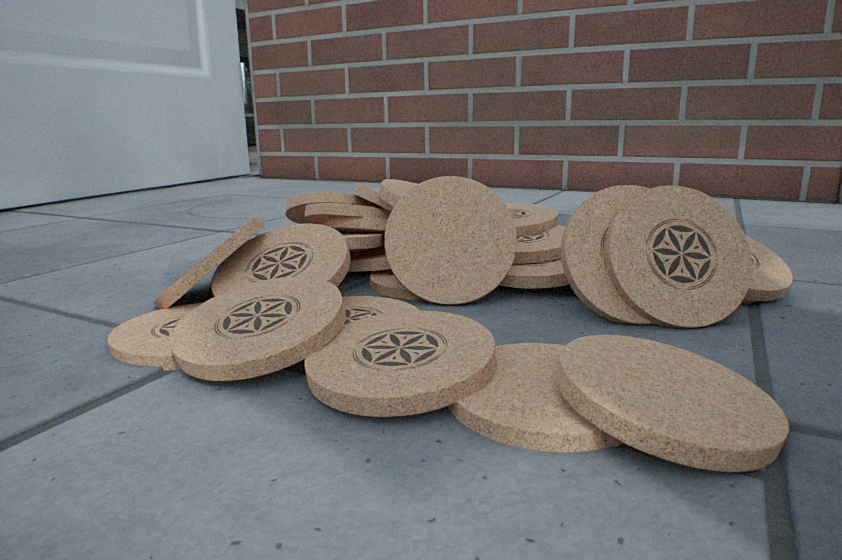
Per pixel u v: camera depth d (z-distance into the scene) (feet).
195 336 1.042
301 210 1.820
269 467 0.747
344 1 3.995
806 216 2.581
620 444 0.791
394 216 1.423
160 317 1.257
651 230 1.251
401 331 1.046
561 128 3.532
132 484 0.712
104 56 3.605
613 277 1.232
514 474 0.725
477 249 1.399
